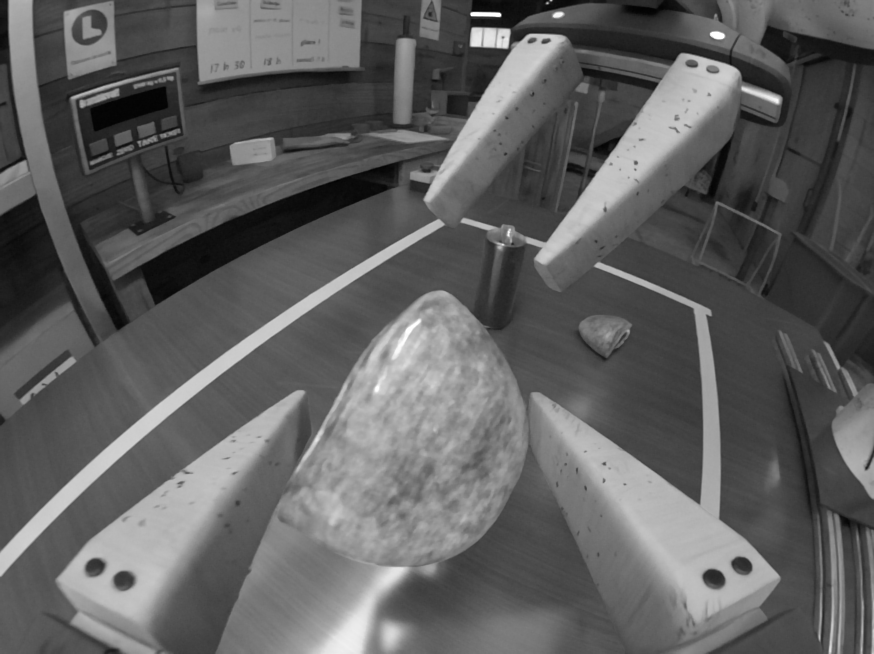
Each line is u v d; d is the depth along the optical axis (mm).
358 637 202
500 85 116
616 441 358
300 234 704
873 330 1663
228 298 517
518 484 318
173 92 481
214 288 537
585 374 438
